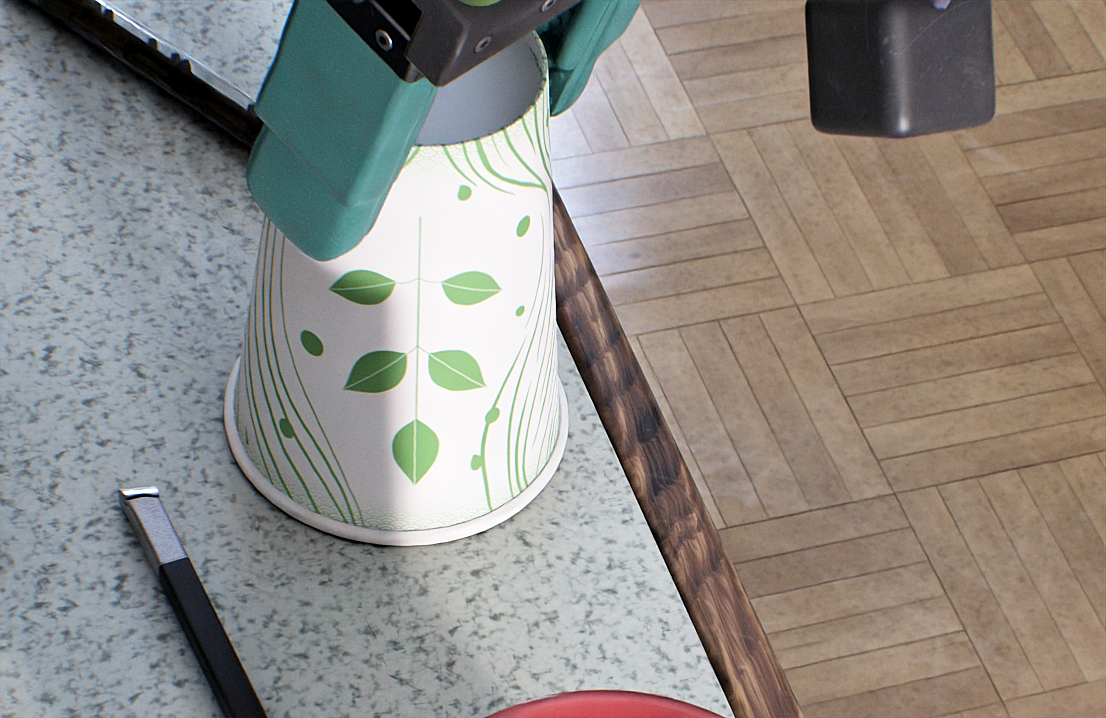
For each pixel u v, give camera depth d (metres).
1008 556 1.726
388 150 0.598
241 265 0.747
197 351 0.727
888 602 1.695
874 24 0.507
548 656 0.680
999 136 1.952
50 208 0.753
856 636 1.677
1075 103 1.981
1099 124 1.970
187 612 0.669
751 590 1.690
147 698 0.661
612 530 0.706
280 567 0.688
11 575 0.679
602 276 1.833
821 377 1.799
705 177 1.898
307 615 0.680
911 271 1.865
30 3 0.800
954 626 1.689
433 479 0.685
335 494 0.689
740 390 1.786
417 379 0.663
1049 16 2.034
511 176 0.637
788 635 1.672
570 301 0.751
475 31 0.548
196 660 0.669
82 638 0.670
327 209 0.620
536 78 0.645
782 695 0.680
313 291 0.654
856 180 1.912
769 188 1.898
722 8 2.003
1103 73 2.003
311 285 0.653
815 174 1.911
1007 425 1.791
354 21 0.572
